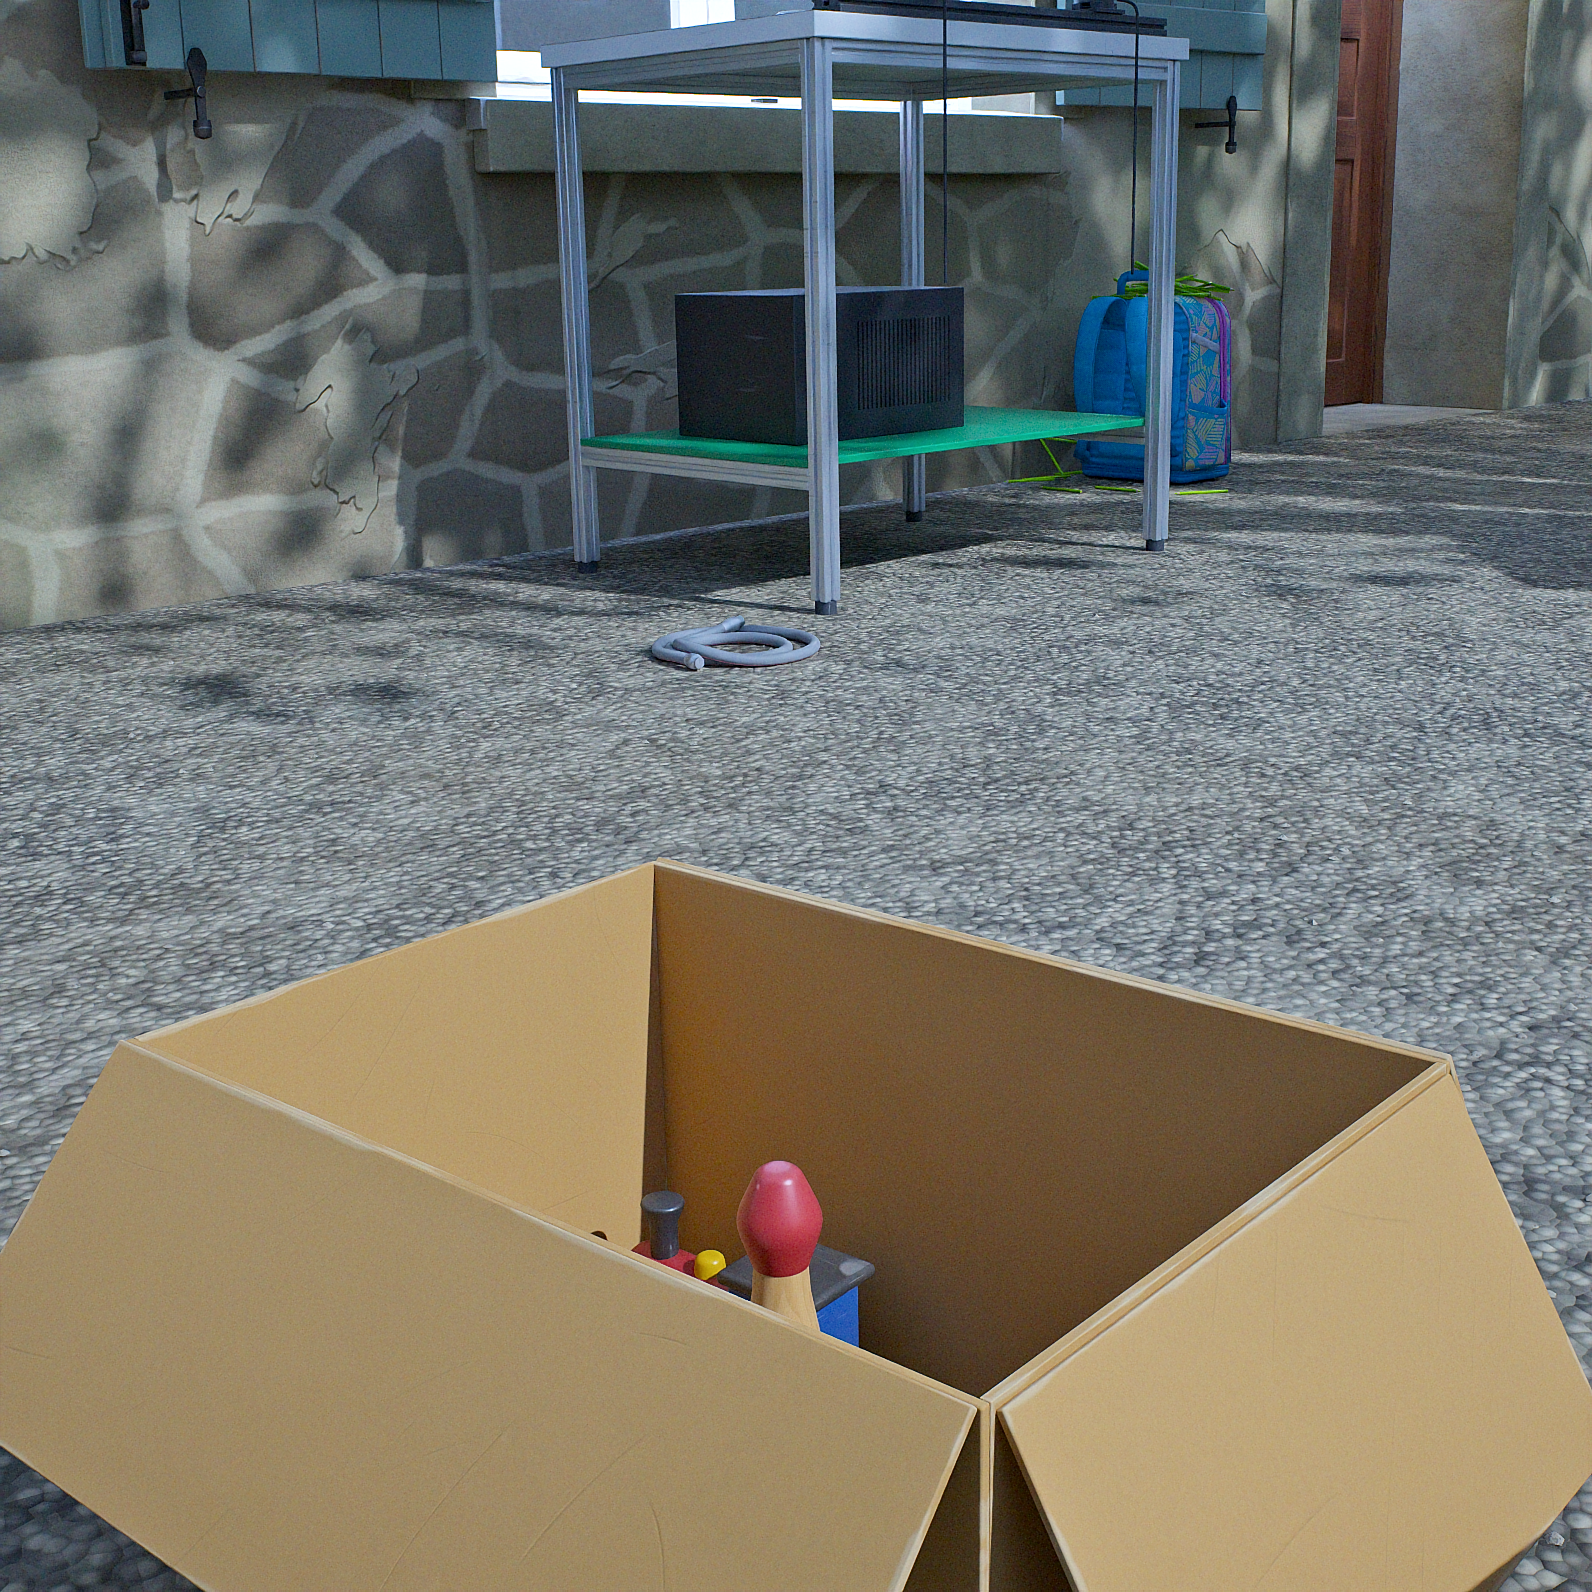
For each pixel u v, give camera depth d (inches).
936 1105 36.79
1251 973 61.38
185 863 74.48
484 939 37.19
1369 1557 24.82
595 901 39.22
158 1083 30.80
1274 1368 24.85
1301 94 198.14
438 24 129.85
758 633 111.14
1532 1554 34.45
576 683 102.84
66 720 97.26
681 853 74.42
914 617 118.26
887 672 103.84
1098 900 68.29
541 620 119.79
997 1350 37.13
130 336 122.49
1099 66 127.18
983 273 172.60
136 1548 35.41
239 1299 27.72
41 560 121.26
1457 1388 27.26
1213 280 194.66
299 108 127.26
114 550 124.28
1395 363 244.82
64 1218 30.41
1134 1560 22.15
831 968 37.76
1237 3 183.72
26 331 118.14
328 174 129.45
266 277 127.84
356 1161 27.84
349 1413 25.75
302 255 129.25
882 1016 37.18
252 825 79.13
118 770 87.82
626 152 142.62
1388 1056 30.58
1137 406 175.39
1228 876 70.49
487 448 141.54
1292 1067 31.72
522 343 141.93
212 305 125.72
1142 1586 22.09
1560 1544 34.63
